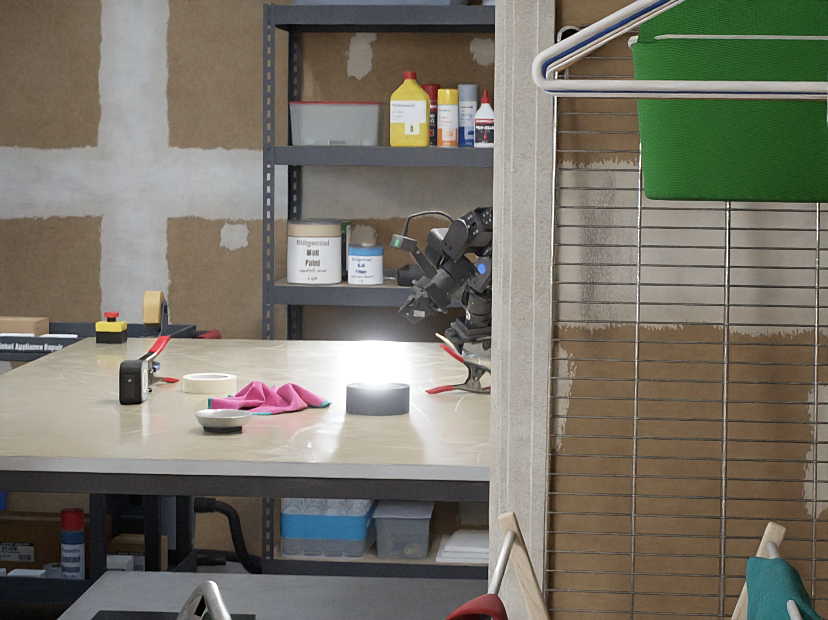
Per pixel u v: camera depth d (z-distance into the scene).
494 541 2.733
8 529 5.467
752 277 2.615
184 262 6.328
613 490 2.662
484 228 3.816
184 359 4.604
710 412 2.638
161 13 6.264
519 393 2.650
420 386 4.141
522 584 2.313
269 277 6.301
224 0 6.238
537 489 2.655
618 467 2.658
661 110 2.031
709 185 2.033
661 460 2.651
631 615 2.498
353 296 5.802
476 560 5.868
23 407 3.761
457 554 5.890
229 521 5.947
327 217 6.262
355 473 3.152
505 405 2.658
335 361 4.592
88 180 6.340
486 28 6.138
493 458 2.723
